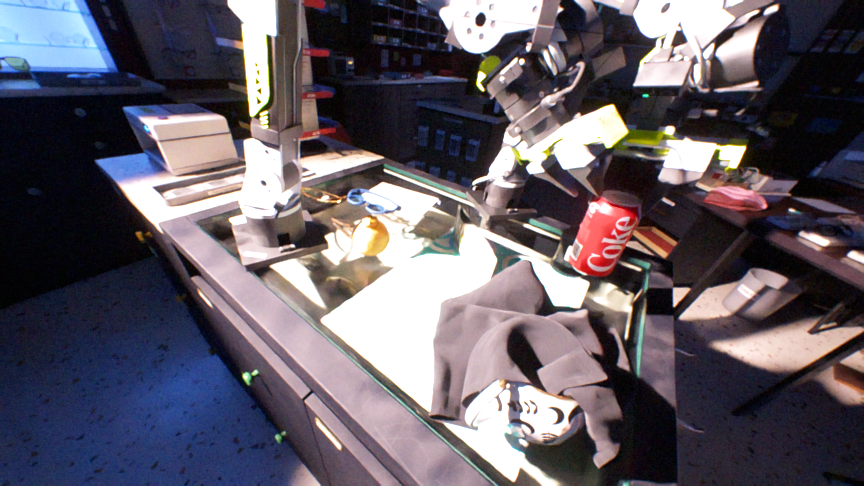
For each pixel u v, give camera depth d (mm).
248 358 621
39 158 1219
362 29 2477
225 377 1183
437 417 306
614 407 251
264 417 1075
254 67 343
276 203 444
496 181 681
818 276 1890
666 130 340
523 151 375
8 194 1195
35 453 933
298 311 423
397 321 409
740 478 1062
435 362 349
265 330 378
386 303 435
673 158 341
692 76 340
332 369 341
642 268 600
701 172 327
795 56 2624
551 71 302
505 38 4051
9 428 981
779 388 1114
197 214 588
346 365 347
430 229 853
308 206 796
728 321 1745
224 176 733
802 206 1357
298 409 507
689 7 316
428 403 319
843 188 1859
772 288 1618
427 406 316
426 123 1835
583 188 3395
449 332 389
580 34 283
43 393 1077
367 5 2352
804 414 1295
